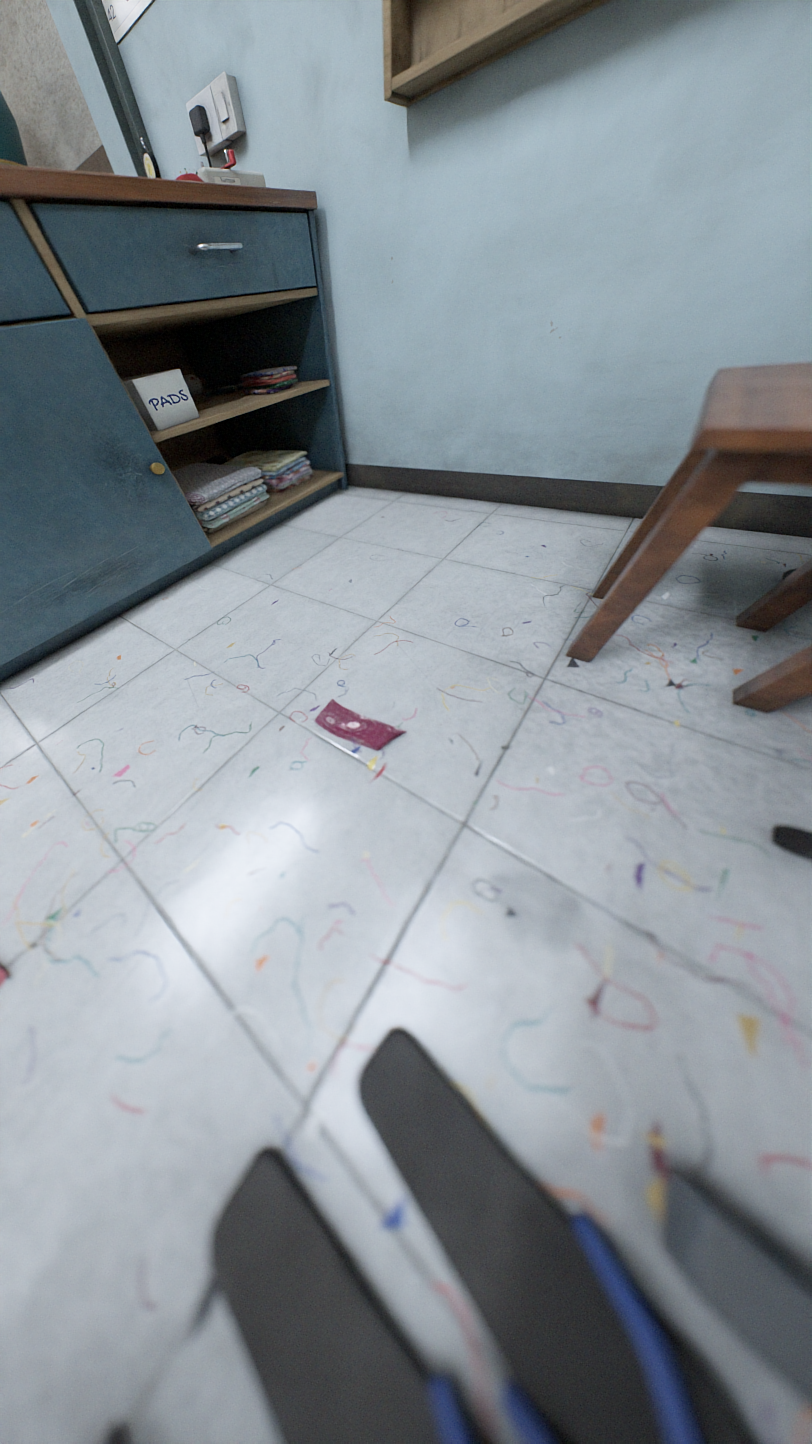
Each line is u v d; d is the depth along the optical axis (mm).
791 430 278
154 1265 257
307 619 796
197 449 1499
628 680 560
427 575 856
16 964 402
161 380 765
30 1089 330
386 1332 223
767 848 382
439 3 543
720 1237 216
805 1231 233
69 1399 228
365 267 847
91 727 651
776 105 468
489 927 367
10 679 791
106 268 593
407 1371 214
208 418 843
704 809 417
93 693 716
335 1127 290
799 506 728
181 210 631
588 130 556
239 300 776
